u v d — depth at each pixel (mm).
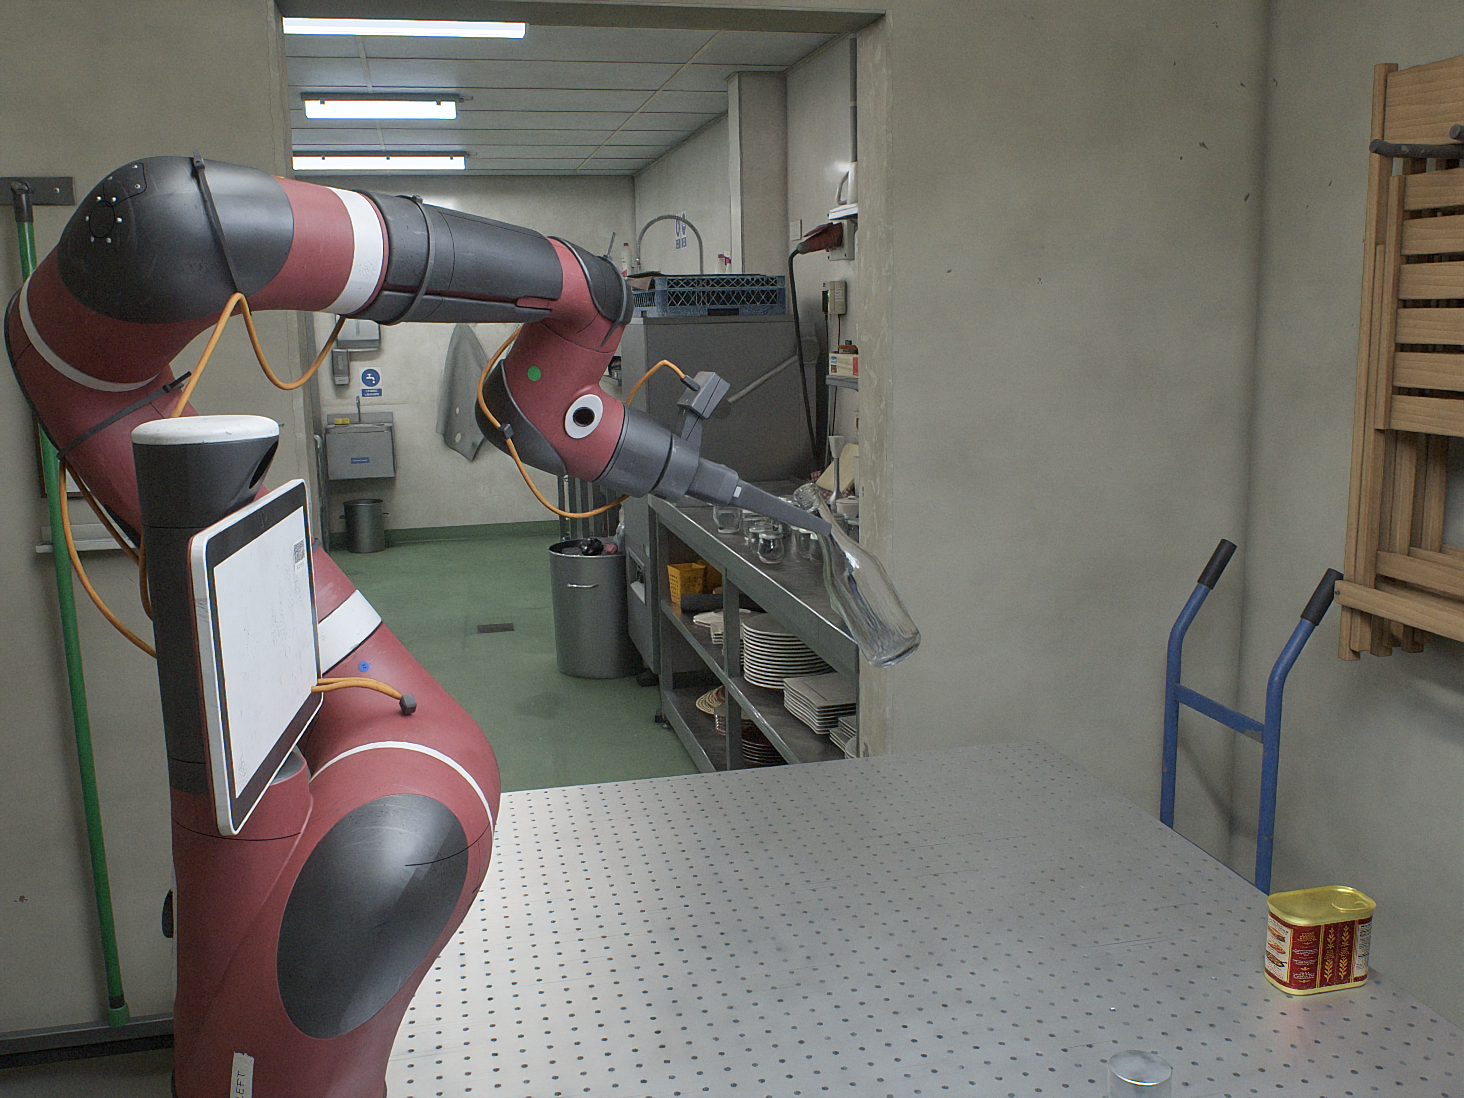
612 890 1511
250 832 764
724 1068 1148
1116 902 1450
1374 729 2157
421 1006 1261
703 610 4567
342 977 747
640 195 8851
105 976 2115
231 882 765
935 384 2274
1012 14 2191
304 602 874
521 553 8622
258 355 863
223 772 666
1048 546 2381
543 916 1448
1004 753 1947
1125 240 2311
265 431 747
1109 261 2311
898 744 2379
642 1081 1133
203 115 1928
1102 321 2328
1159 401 2383
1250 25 2296
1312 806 2326
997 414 2312
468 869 817
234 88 1931
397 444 9006
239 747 696
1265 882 2106
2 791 2027
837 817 1715
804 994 1270
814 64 4904
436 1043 1195
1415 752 2066
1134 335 2348
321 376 8809
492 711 5169
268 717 762
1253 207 2359
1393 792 2120
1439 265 1746
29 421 1945
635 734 4850
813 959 1339
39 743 2028
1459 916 1991
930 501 2310
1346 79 2119
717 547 3668
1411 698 2068
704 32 4494
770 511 1285
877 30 2183
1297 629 2047
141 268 787
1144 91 2271
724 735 4267
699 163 6975
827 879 1533
